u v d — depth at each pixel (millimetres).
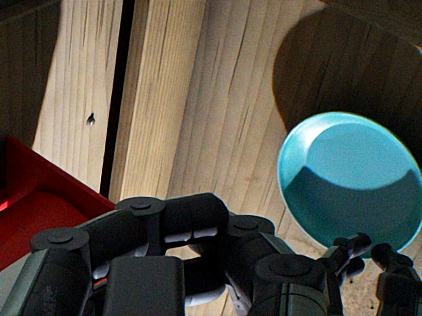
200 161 812
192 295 248
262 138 736
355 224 702
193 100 775
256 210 790
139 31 660
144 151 775
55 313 183
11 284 548
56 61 620
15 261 557
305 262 213
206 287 248
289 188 721
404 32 584
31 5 568
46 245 214
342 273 584
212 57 728
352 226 705
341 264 561
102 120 724
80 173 749
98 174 777
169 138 800
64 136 691
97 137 735
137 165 781
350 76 633
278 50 671
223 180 802
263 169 755
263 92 707
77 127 699
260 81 703
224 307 906
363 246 577
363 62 617
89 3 608
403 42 583
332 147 677
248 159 763
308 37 642
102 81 686
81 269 207
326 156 687
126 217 229
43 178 618
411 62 586
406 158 628
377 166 653
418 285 548
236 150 768
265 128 727
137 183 804
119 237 224
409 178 636
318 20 627
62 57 622
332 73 644
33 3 570
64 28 603
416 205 639
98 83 683
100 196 580
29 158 617
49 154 690
